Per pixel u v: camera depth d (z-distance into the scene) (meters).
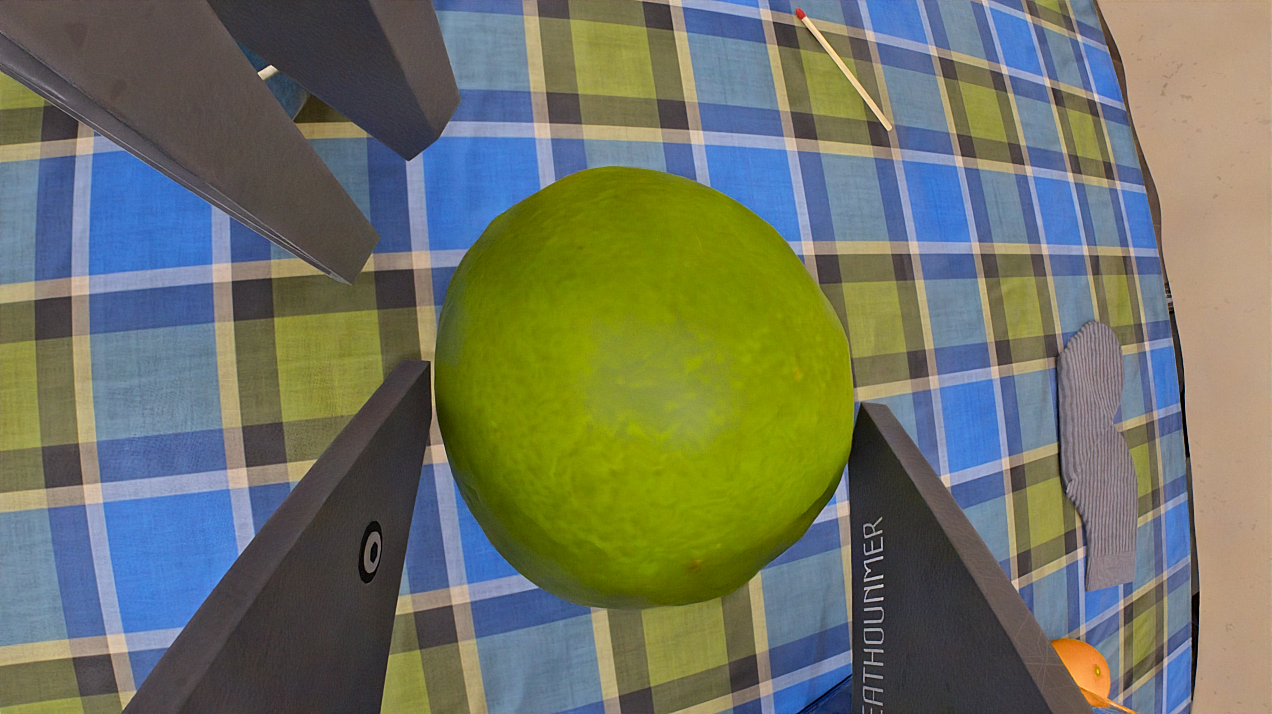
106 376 0.231
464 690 0.274
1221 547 0.505
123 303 0.236
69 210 0.229
